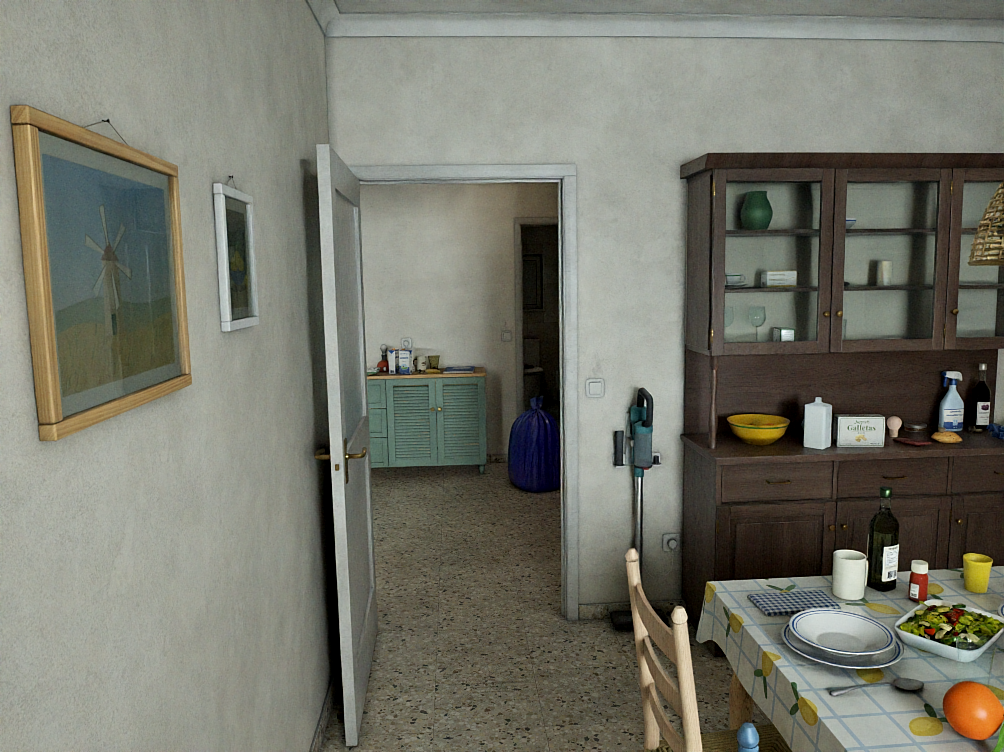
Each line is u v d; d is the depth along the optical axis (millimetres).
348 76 3222
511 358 6543
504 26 3222
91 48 1082
